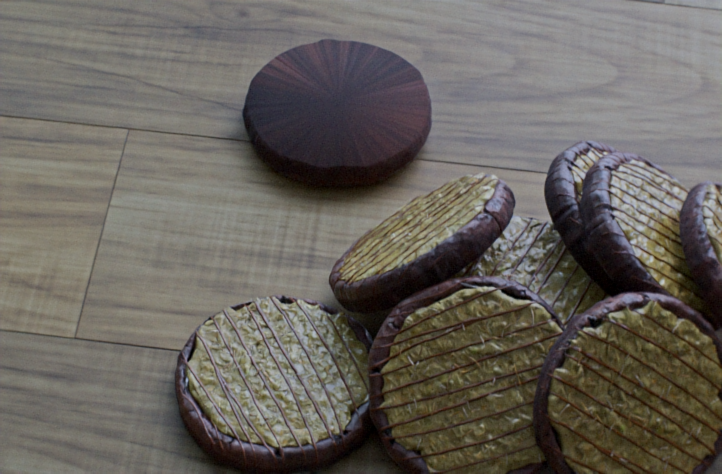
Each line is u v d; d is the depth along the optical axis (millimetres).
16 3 1199
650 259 983
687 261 984
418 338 974
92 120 1137
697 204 997
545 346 968
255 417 982
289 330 1020
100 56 1171
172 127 1135
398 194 1106
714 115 1154
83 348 1031
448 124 1142
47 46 1175
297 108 1121
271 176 1112
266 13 1198
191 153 1122
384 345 976
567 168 1025
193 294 1056
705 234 981
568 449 946
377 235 1048
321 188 1108
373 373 976
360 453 993
